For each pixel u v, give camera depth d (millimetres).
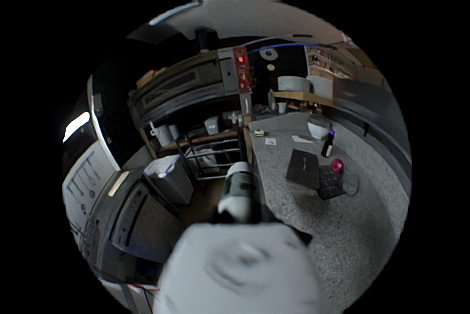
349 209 236
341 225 210
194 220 1206
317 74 923
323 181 381
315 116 712
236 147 1382
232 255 51
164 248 695
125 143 705
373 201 175
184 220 1210
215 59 499
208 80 646
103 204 371
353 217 202
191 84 651
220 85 675
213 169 1584
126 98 516
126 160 741
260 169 516
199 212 1297
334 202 290
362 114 170
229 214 141
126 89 440
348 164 422
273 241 61
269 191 407
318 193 343
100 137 325
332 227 223
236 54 461
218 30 391
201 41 512
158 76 489
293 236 63
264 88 1373
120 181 600
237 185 184
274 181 442
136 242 401
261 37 592
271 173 483
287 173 453
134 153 873
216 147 1598
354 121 344
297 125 839
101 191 392
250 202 156
